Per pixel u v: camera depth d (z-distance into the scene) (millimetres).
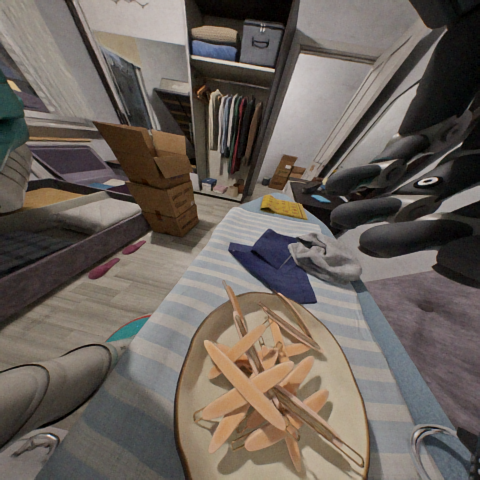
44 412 209
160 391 120
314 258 247
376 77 1104
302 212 519
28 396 200
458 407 233
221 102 1397
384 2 1031
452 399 242
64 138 1542
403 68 1012
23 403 193
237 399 95
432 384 265
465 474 112
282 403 101
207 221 1743
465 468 114
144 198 1007
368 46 1185
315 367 141
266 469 91
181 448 81
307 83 2189
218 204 2220
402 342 324
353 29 1142
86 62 1521
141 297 873
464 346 254
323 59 1976
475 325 256
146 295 887
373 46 1186
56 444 372
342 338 180
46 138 1397
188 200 1246
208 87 1436
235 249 287
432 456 116
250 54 1120
